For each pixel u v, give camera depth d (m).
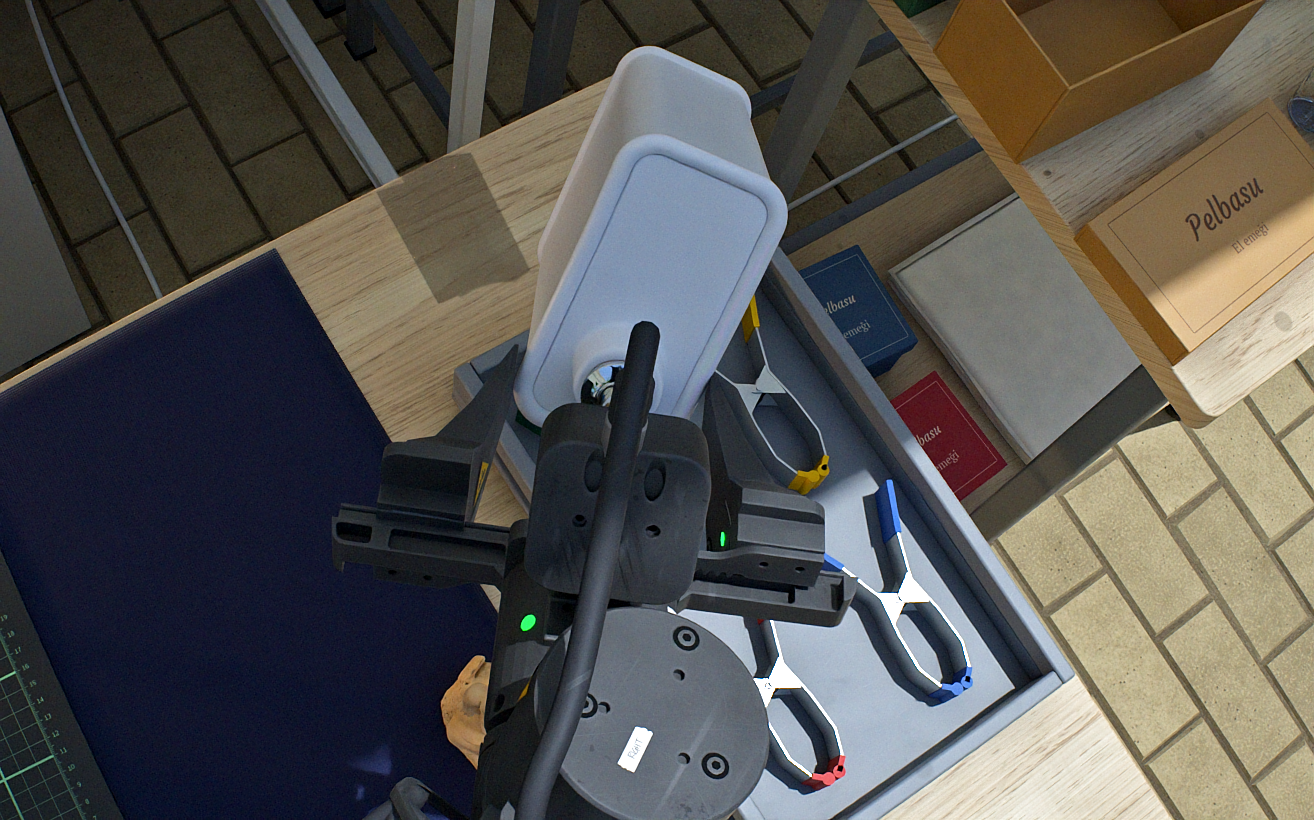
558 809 0.365
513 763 0.380
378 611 0.808
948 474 1.382
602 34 1.794
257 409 0.837
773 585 0.505
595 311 0.545
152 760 0.761
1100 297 0.911
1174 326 0.866
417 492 0.494
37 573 0.785
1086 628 1.623
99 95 1.666
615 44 1.792
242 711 0.778
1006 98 0.890
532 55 1.260
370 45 1.721
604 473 0.360
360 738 0.784
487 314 0.879
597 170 0.593
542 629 0.456
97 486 0.807
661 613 0.393
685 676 0.384
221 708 0.777
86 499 0.804
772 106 1.641
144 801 0.753
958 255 1.533
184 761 0.764
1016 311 1.521
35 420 0.814
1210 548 1.682
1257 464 1.731
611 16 1.806
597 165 0.602
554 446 0.401
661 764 0.366
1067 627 1.620
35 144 1.632
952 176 1.590
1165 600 1.651
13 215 1.284
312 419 0.840
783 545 0.488
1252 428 1.747
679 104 0.591
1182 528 1.685
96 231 1.611
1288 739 1.614
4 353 1.480
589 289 0.541
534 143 0.924
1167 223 0.892
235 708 0.778
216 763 0.767
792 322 0.880
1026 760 0.835
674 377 0.556
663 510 0.409
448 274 0.885
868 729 0.812
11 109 1.648
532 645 0.454
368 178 1.679
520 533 0.470
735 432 0.533
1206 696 1.617
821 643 0.825
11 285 1.380
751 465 0.521
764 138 1.776
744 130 0.602
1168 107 0.952
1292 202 0.915
